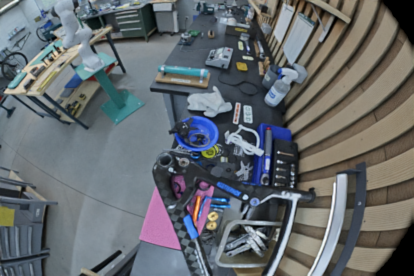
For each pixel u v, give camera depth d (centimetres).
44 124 175.0
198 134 54.1
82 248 99.7
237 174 47.0
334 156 25.9
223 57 69.6
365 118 17.0
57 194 128.1
